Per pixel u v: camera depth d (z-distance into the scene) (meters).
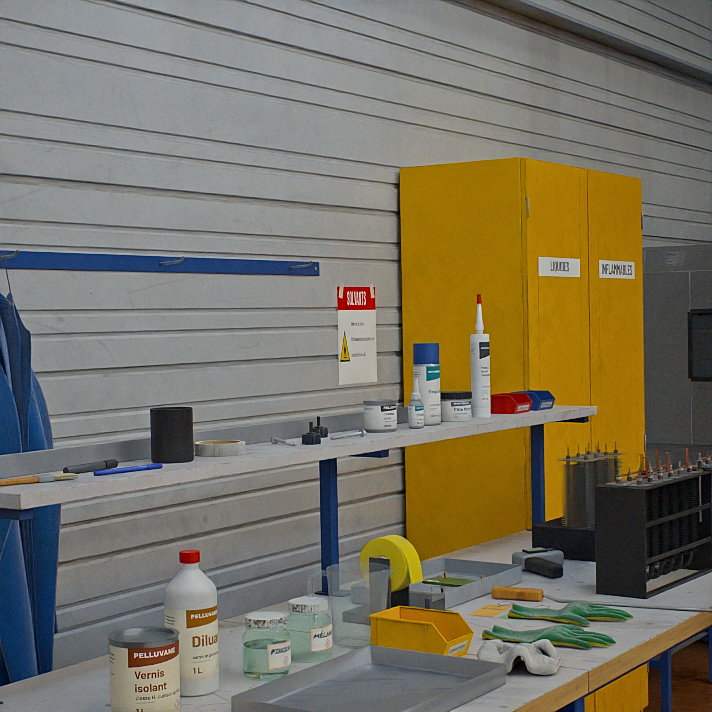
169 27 3.603
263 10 3.941
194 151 3.685
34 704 2.301
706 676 5.652
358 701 2.270
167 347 3.598
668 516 3.144
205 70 3.722
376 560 2.849
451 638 2.600
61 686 2.412
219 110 3.770
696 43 6.743
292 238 4.056
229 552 3.808
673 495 3.285
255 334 3.901
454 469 4.412
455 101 4.822
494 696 2.294
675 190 6.520
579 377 4.552
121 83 3.457
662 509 3.186
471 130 4.916
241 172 3.849
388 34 4.468
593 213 4.640
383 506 4.447
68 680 2.451
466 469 4.388
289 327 4.044
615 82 5.947
